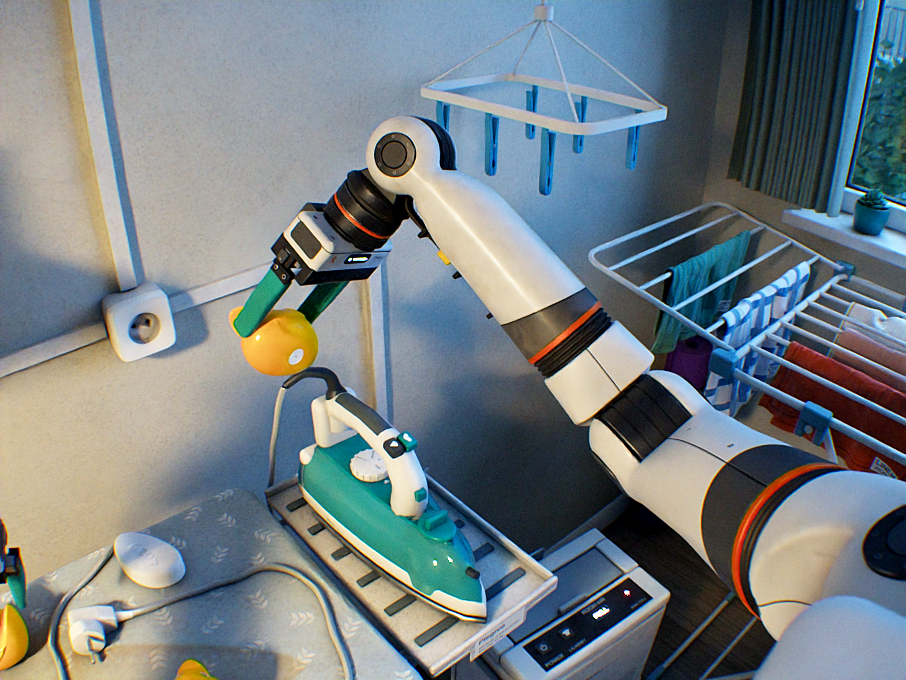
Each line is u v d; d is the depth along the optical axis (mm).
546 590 731
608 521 1993
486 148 843
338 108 885
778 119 1330
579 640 1101
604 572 1232
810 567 282
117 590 699
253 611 686
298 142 868
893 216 1343
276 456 1059
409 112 962
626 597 1175
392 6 869
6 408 741
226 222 847
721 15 1379
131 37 674
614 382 540
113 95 689
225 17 734
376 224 594
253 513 810
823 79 1221
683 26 1303
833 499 278
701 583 1797
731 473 365
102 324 776
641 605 1158
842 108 1221
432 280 1129
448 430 1317
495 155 848
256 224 877
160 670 616
